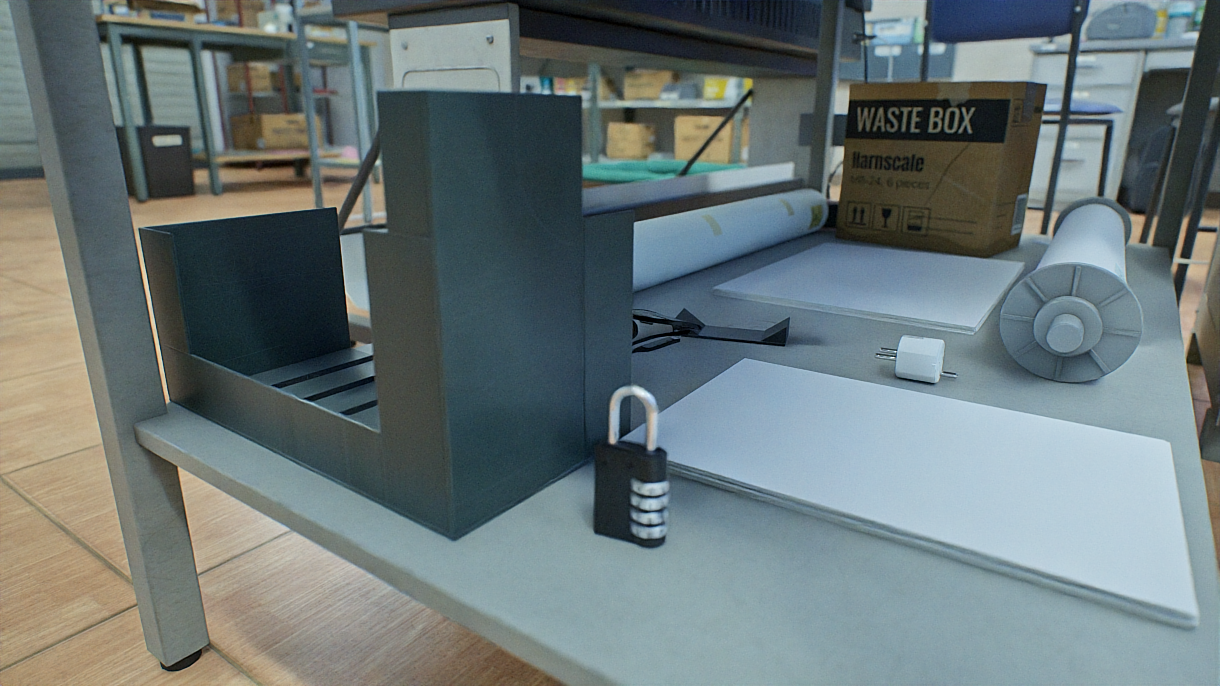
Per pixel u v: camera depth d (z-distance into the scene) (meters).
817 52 1.706
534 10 1.019
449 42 1.031
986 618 0.320
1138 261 1.126
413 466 0.380
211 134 3.782
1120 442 0.474
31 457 0.937
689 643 0.304
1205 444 0.946
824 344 0.704
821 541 0.378
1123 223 1.065
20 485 0.866
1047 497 0.405
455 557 0.362
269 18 4.409
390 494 0.399
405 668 0.585
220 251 0.563
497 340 0.373
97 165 0.469
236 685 0.566
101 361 0.493
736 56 1.525
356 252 1.411
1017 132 1.116
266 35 3.903
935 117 1.148
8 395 1.141
